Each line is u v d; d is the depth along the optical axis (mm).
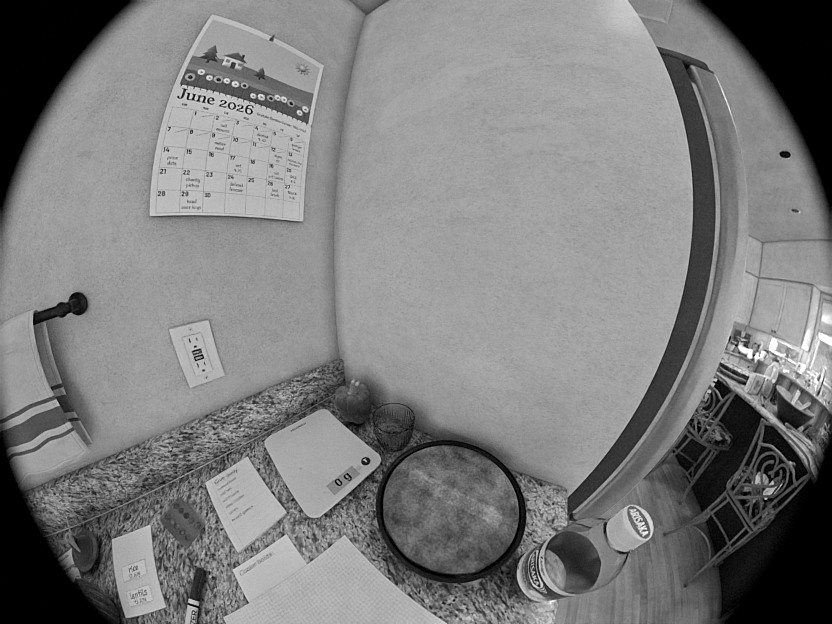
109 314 91
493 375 291
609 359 188
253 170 225
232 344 280
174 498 124
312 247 390
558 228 194
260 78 146
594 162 142
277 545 142
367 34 212
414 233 310
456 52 163
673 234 110
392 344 397
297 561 131
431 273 311
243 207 236
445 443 331
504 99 168
